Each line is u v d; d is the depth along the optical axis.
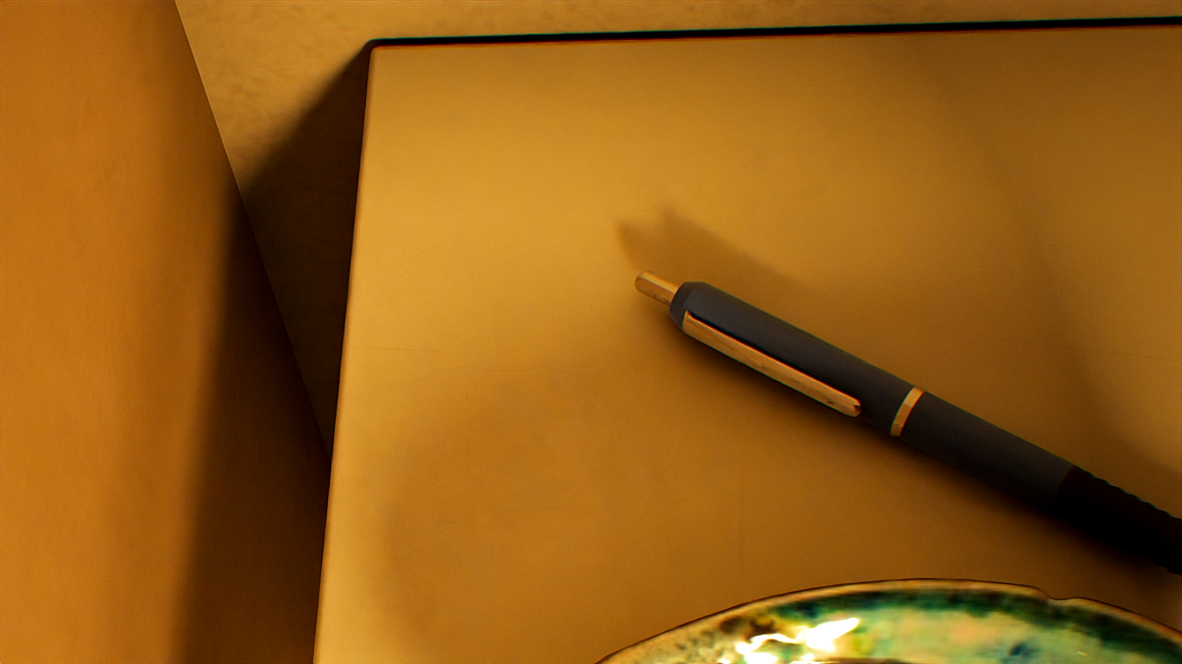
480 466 0.467
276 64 0.527
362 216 0.496
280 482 0.630
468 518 0.463
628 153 0.491
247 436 0.588
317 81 0.531
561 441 0.467
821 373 0.453
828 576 0.446
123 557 0.475
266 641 0.615
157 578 0.502
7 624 0.403
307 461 0.667
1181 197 0.466
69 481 0.437
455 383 0.476
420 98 0.505
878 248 0.472
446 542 0.462
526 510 0.462
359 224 0.495
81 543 0.446
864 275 0.470
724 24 0.500
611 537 0.457
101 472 0.459
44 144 0.419
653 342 0.472
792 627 0.409
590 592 0.453
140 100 0.483
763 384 0.464
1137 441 0.446
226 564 0.567
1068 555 0.440
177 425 0.518
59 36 0.427
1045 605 0.398
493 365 0.476
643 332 0.473
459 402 0.474
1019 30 0.488
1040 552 0.441
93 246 0.451
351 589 0.461
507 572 0.457
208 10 0.512
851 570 0.446
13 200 0.402
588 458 0.464
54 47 0.424
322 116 0.543
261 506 0.606
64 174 0.431
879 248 0.472
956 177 0.476
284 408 0.633
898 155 0.480
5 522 0.401
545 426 0.469
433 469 0.469
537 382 0.473
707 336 0.461
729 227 0.480
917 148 0.480
